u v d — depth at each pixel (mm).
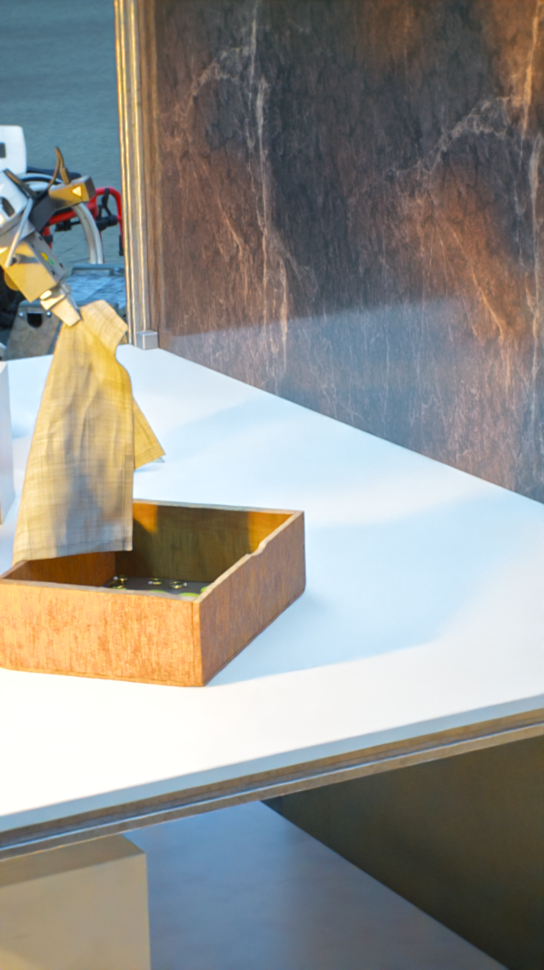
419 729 2755
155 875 4007
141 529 3205
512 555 3289
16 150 3464
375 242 3774
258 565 3004
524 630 3016
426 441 3736
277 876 3992
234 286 4172
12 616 2911
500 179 3471
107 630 2877
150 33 4291
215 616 2882
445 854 3954
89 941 3297
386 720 2754
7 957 3246
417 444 3759
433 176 3613
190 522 3181
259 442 3841
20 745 2713
